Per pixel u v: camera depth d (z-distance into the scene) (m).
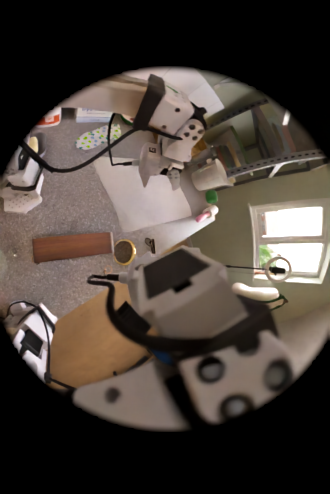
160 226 0.345
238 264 1.345
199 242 1.688
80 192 0.183
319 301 0.508
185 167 0.406
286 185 0.568
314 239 0.557
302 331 0.557
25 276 0.102
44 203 0.129
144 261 0.089
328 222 0.374
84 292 0.194
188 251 0.053
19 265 0.093
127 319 0.997
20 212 0.087
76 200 0.179
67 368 0.480
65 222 0.167
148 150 0.108
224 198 1.111
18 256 0.093
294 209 0.658
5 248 0.069
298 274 0.794
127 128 0.233
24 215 0.099
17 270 0.089
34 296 0.111
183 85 0.125
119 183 0.247
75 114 0.099
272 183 0.662
